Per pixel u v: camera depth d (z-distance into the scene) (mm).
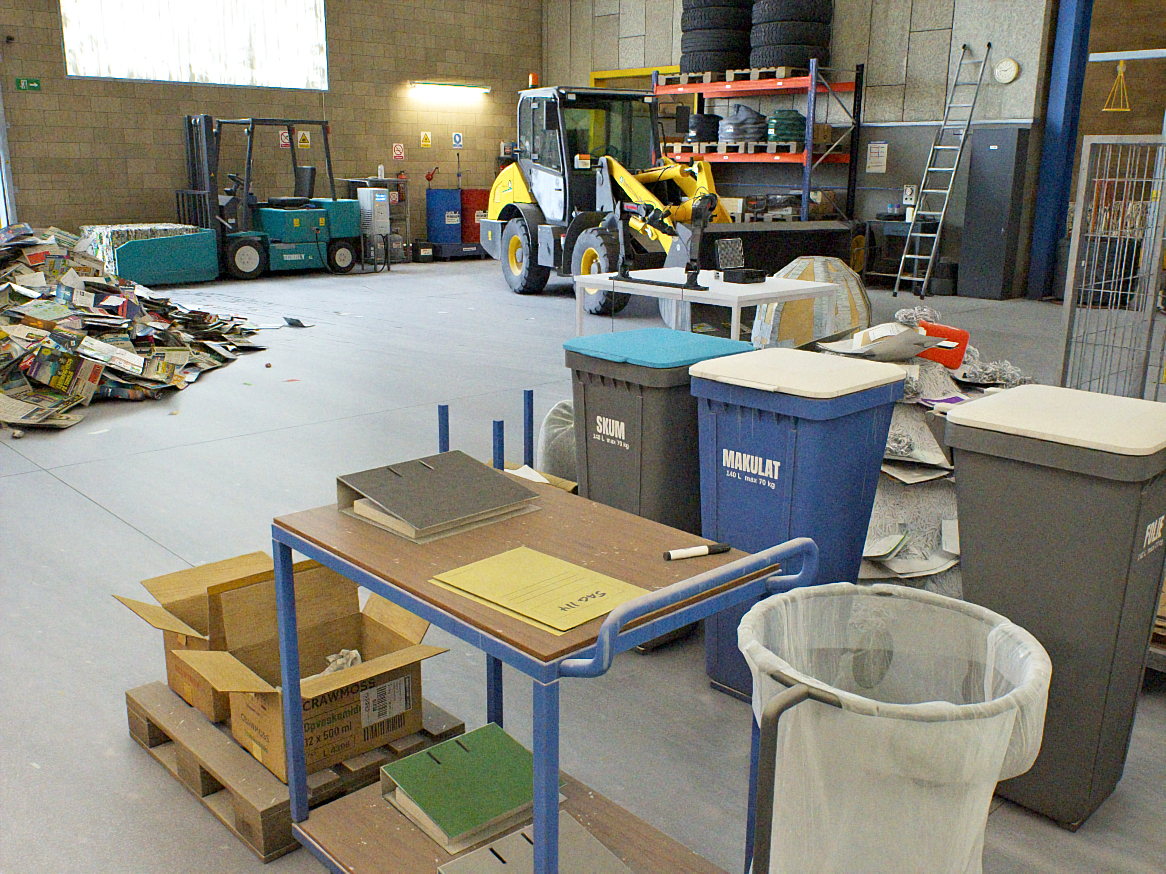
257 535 4725
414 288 13895
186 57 15011
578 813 2396
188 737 2797
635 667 3524
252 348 9384
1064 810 2645
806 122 15334
